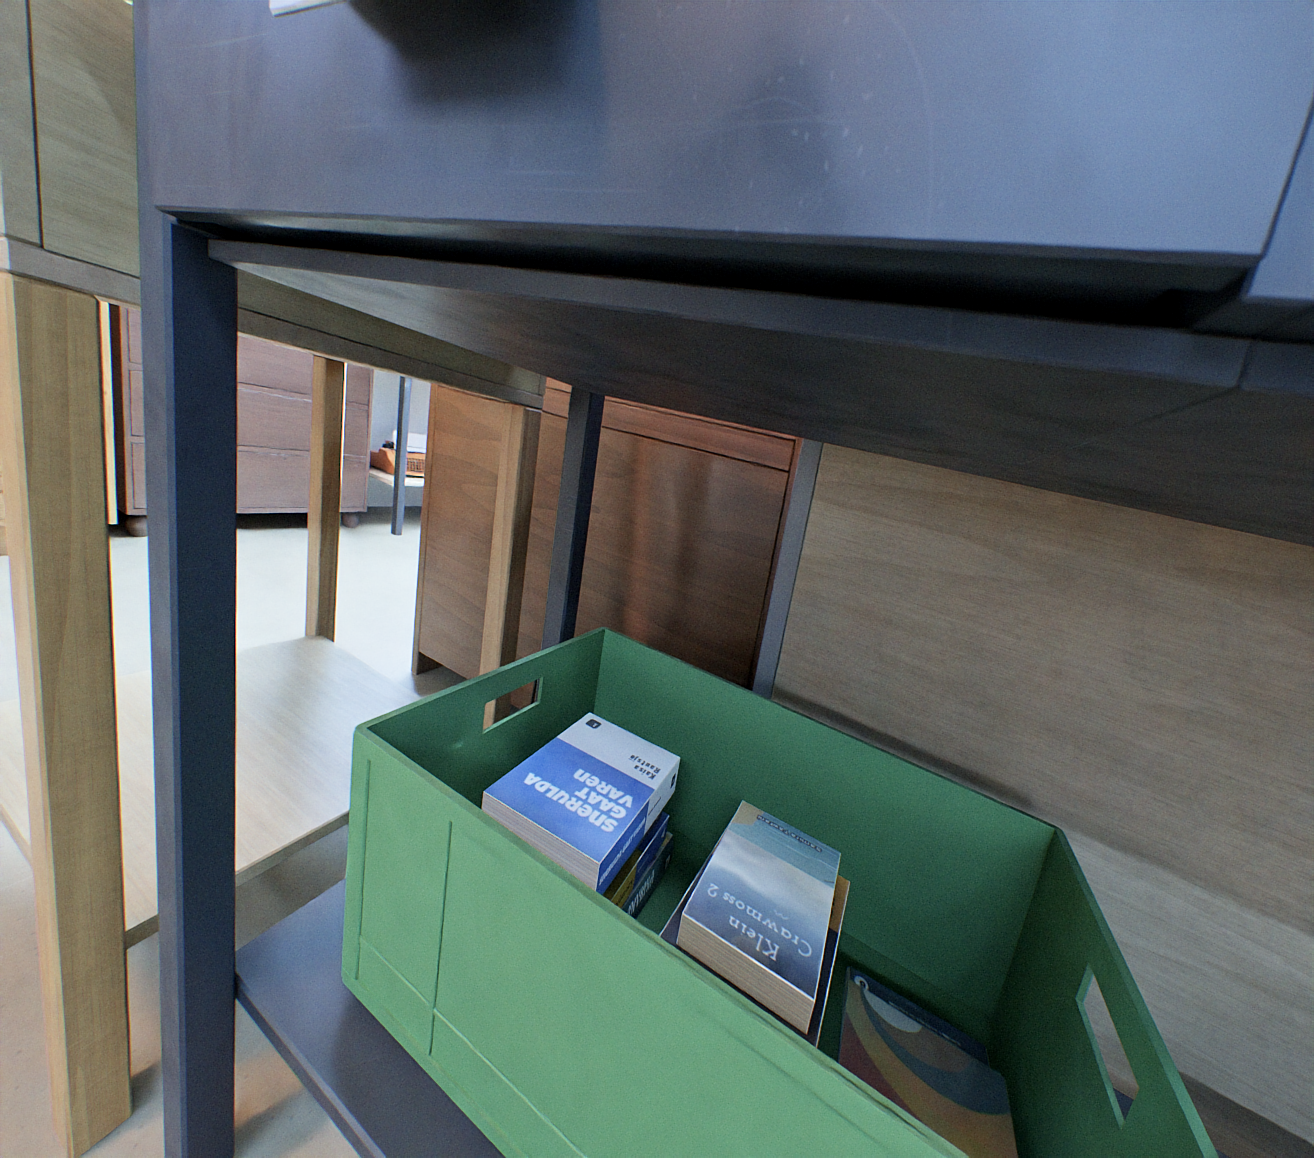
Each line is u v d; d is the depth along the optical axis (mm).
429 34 188
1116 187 107
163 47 274
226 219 277
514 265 246
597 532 1092
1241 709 520
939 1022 507
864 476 662
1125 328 132
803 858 515
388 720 450
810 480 698
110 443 1625
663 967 302
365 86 206
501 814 491
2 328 349
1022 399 184
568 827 480
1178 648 538
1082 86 108
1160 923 566
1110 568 557
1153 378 132
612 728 657
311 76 221
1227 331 123
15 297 342
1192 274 108
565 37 163
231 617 392
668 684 730
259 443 2101
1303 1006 519
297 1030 438
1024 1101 462
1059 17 109
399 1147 385
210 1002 440
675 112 149
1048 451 281
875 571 667
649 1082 319
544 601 1176
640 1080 322
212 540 370
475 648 1294
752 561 941
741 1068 288
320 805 696
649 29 150
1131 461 250
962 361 157
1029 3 111
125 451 1752
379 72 202
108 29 353
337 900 552
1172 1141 288
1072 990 427
